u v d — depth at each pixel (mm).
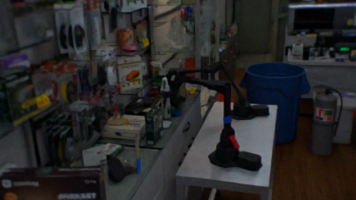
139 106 2495
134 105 2503
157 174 1984
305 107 4859
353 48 4808
